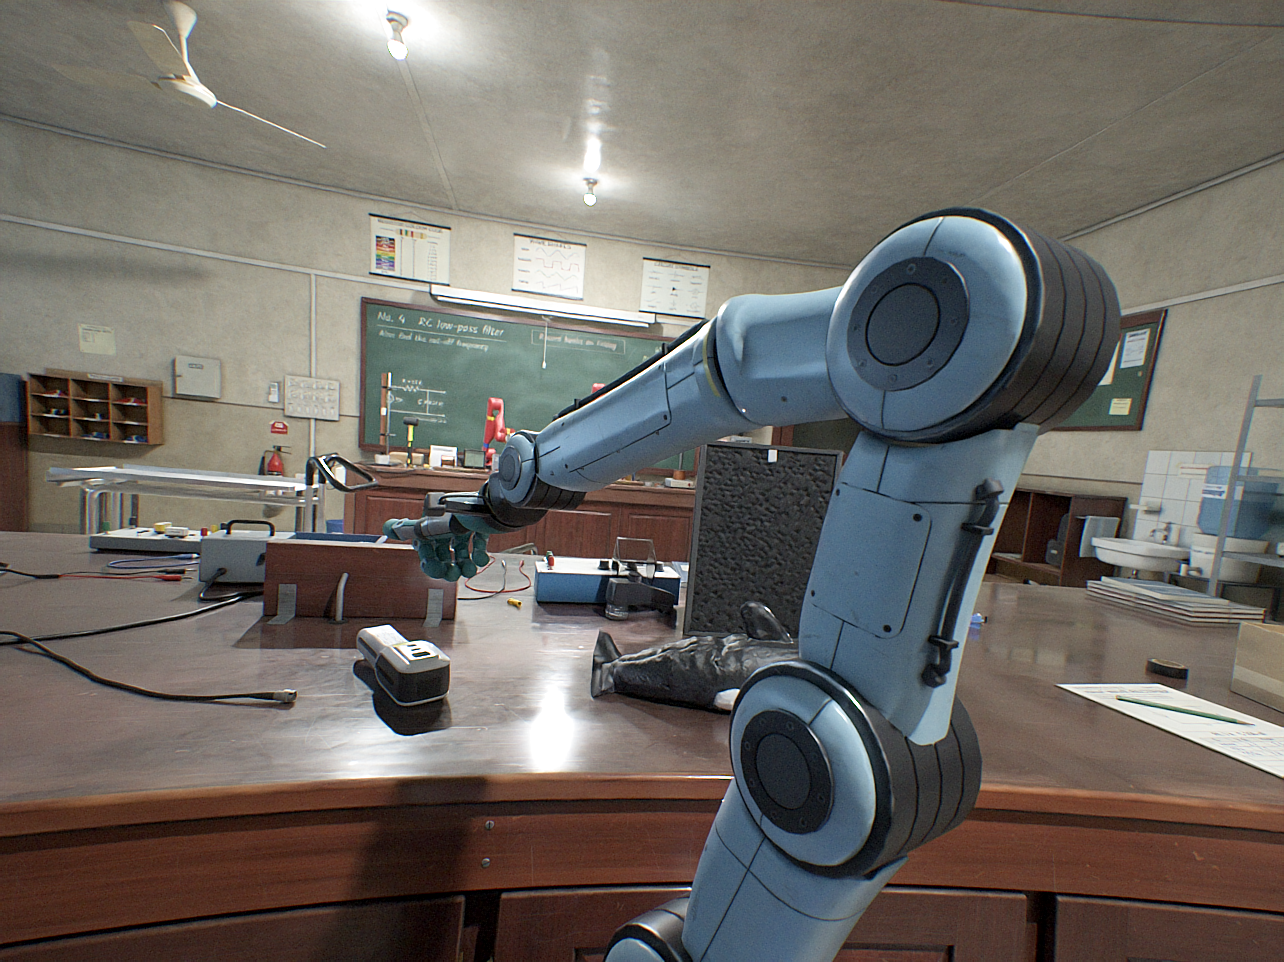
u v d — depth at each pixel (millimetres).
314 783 708
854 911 437
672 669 944
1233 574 4130
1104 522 4984
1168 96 3746
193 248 6025
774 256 6741
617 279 6572
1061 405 373
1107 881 870
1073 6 3081
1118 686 1257
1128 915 875
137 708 856
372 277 6242
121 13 3945
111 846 690
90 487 2875
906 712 388
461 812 739
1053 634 1599
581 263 6502
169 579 1423
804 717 397
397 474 4598
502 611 1357
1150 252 5104
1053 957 870
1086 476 5394
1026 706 1107
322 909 728
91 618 1170
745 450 1272
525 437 695
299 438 6298
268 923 718
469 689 956
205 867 705
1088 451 5397
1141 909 877
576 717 891
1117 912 873
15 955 687
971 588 388
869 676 391
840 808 381
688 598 1291
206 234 6028
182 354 6096
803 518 1295
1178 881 883
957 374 337
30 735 790
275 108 4722
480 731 832
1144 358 5023
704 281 6703
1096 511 5040
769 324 449
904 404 357
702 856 497
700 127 4204
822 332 419
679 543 4980
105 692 897
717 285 6729
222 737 791
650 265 6604
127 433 6097
